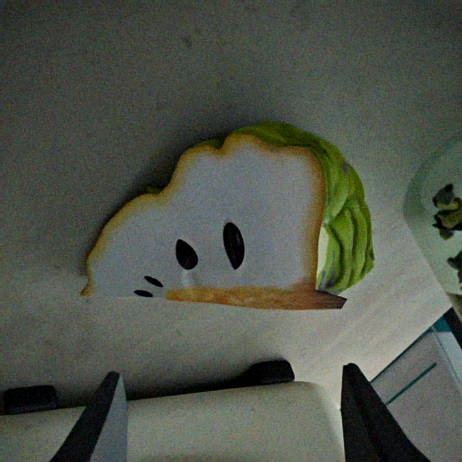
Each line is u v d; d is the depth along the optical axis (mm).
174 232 217
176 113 202
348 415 123
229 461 327
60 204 222
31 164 204
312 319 351
